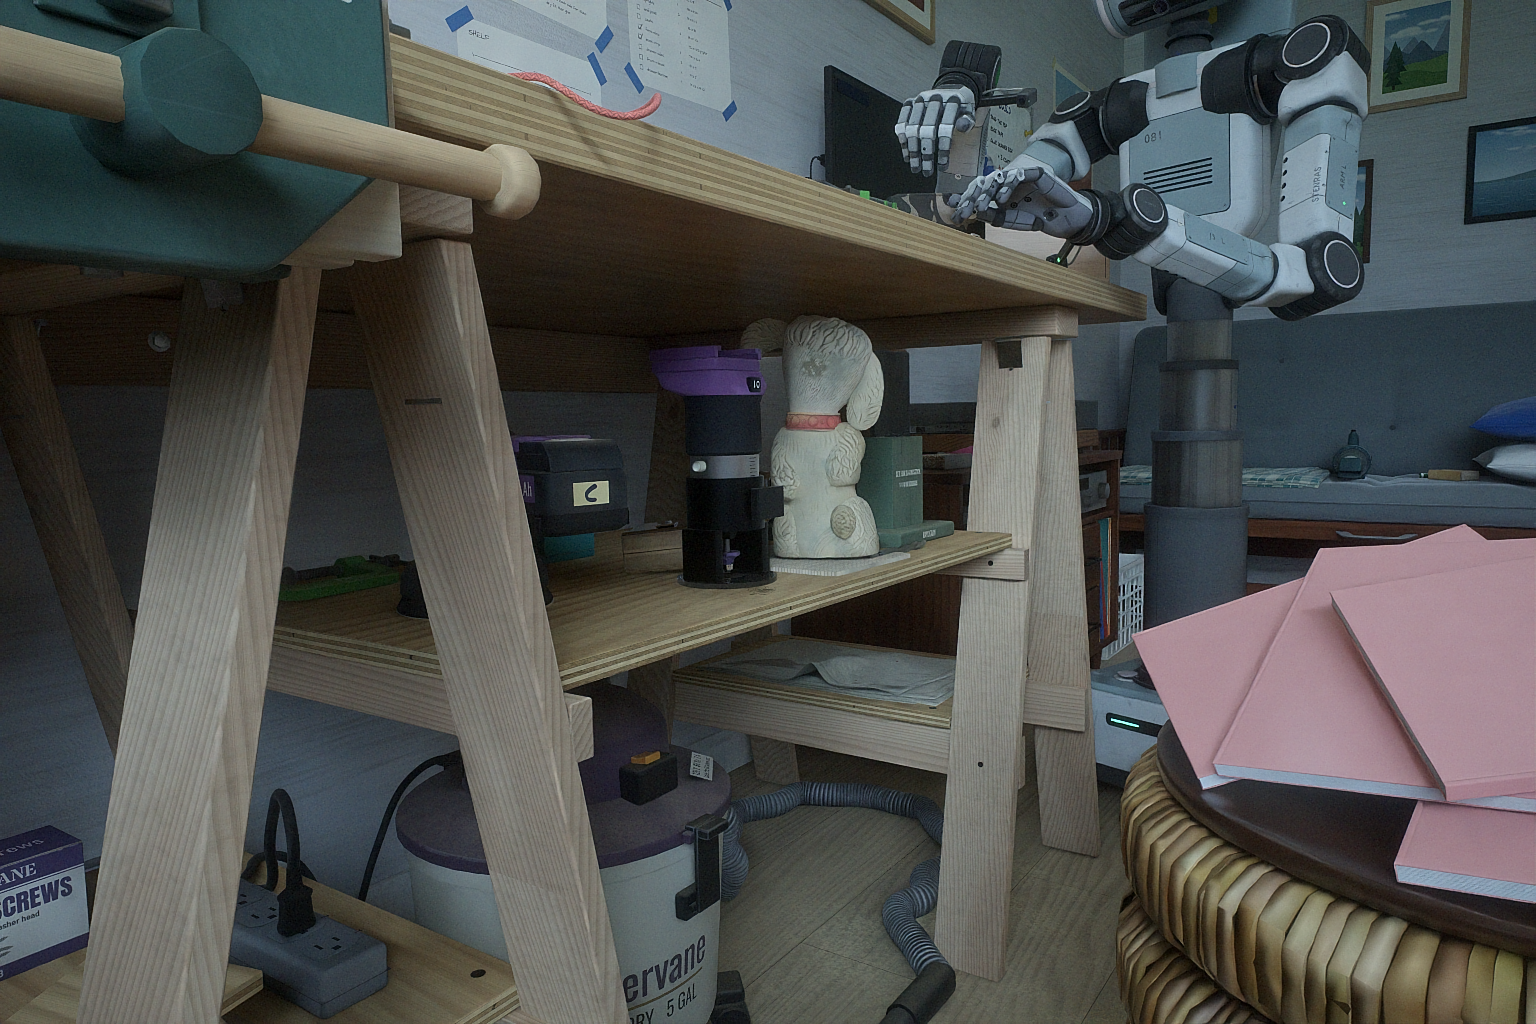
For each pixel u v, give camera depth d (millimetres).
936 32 2606
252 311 454
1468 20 3366
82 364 984
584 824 614
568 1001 656
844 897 1431
